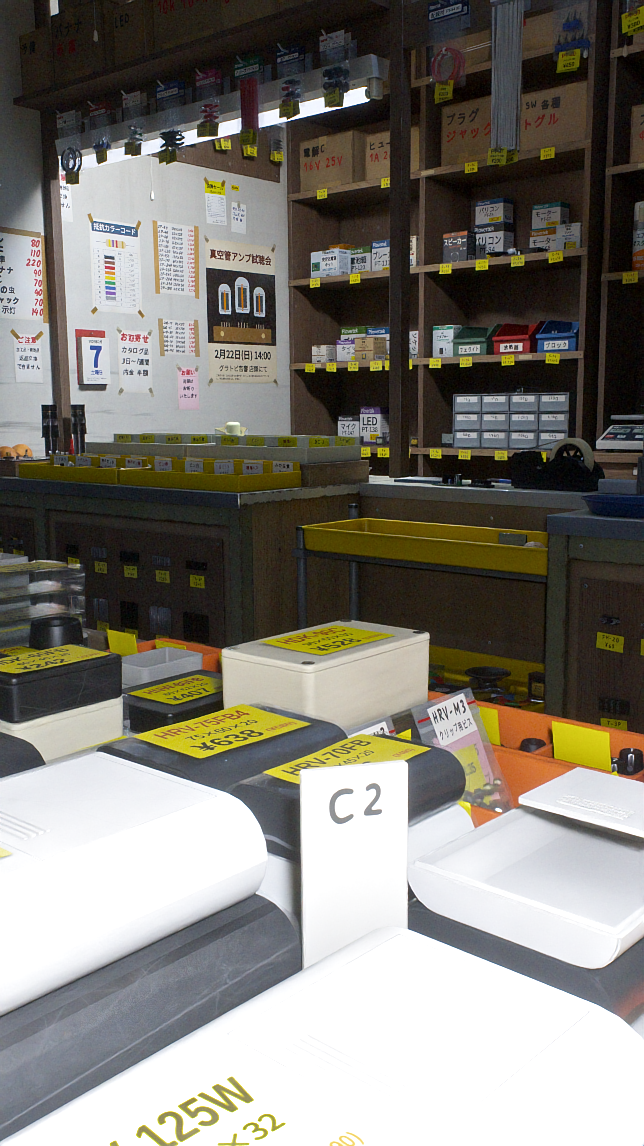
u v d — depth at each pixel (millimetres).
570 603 1807
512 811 340
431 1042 214
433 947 250
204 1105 194
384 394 4463
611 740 592
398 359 2655
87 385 3687
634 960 280
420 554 2142
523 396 3736
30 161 3451
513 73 2282
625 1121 206
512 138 2318
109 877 242
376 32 2586
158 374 3908
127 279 3767
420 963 243
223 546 2343
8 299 3437
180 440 2865
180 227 3920
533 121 3585
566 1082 204
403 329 2647
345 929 274
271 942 273
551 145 3555
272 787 340
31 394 3530
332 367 4243
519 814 343
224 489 2336
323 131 4383
